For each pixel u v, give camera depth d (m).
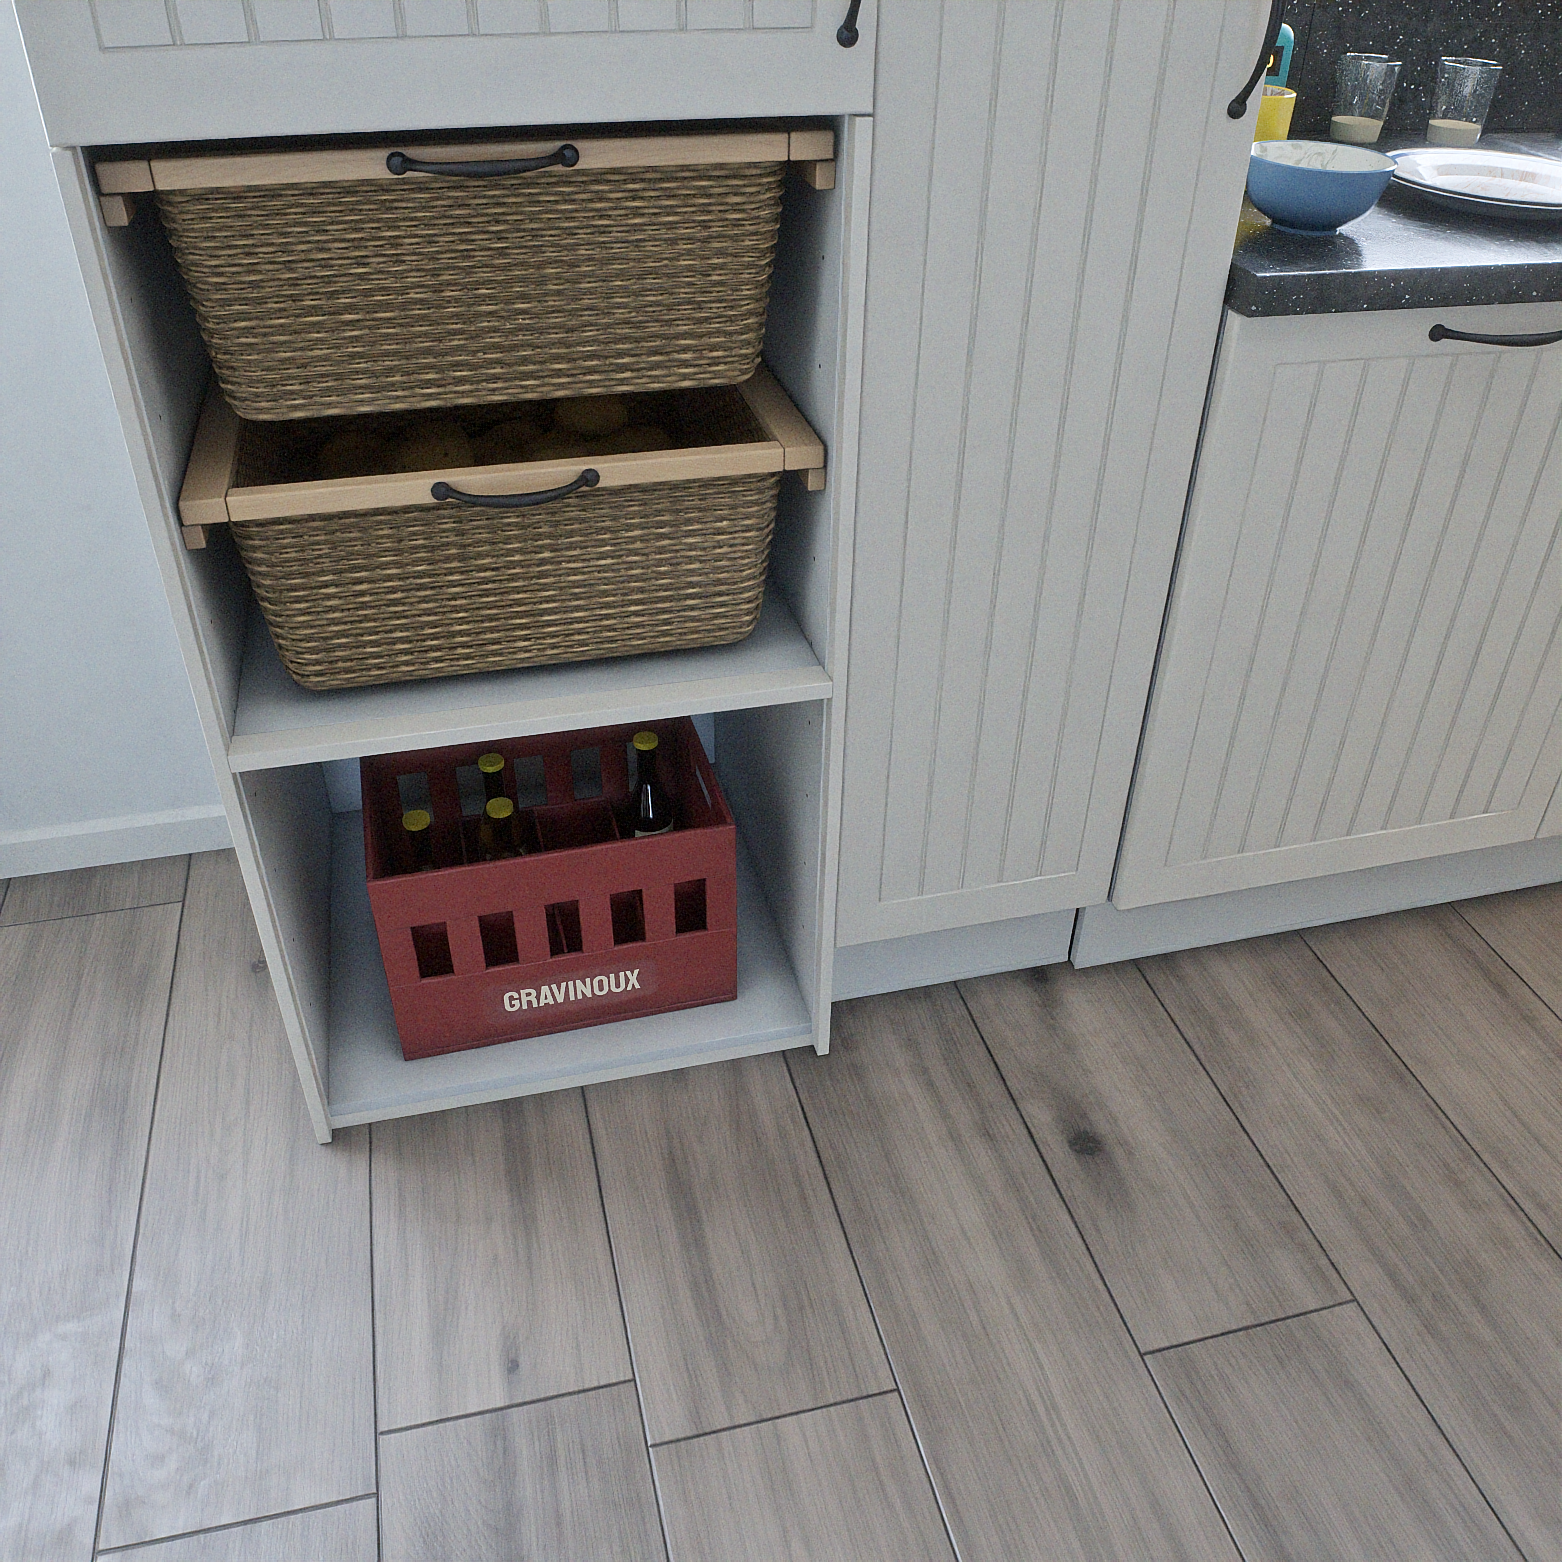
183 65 0.922
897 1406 1.299
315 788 1.819
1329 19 1.678
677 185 1.091
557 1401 1.297
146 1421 1.270
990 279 1.173
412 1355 1.333
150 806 1.915
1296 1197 1.502
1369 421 1.333
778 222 1.149
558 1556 1.180
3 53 1.375
